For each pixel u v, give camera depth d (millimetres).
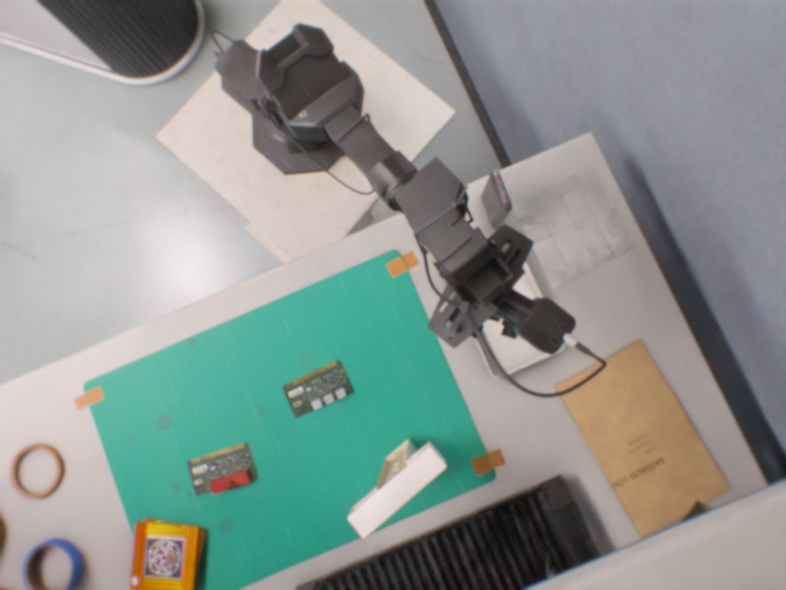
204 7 1894
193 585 827
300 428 861
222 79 1013
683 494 817
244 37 1873
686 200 866
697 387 836
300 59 594
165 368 884
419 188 501
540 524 799
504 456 841
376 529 837
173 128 1033
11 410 892
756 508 385
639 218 1038
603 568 389
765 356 835
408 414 854
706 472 818
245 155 1019
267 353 877
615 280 861
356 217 994
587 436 834
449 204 483
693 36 702
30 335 1797
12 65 1911
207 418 871
